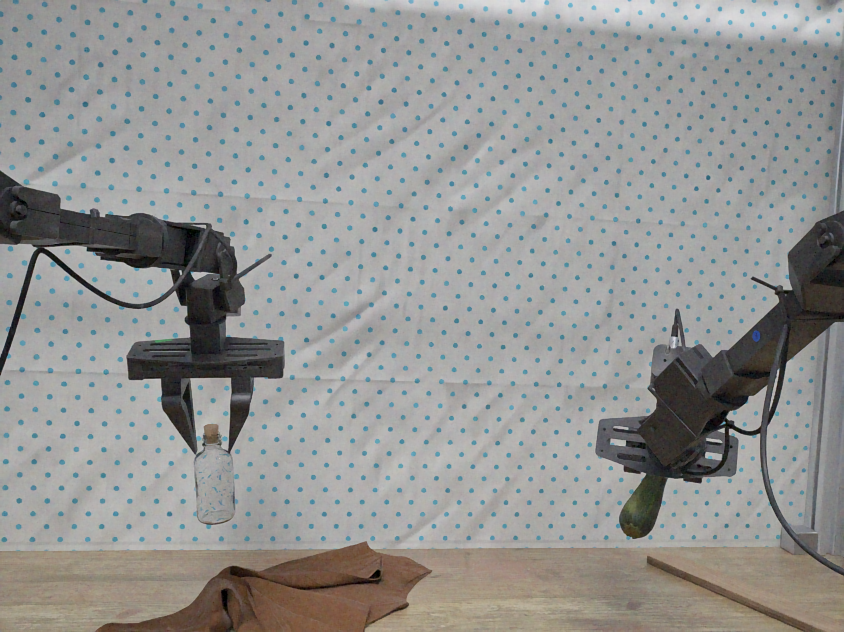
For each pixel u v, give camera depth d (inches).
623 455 35.37
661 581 42.79
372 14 43.60
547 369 46.46
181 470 43.55
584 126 45.88
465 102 44.71
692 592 41.48
